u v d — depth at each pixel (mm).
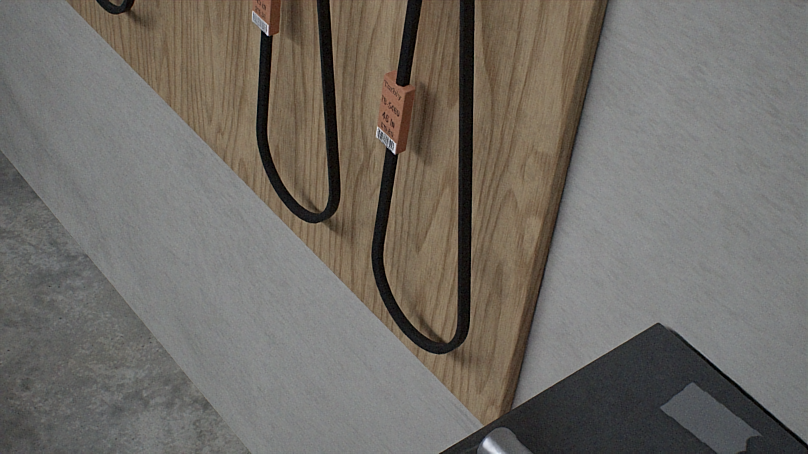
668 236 1167
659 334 1190
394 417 1734
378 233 1450
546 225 1278
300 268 1790
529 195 1272
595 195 1227
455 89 1303
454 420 1607
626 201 1194
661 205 1159
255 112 1671
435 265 1461
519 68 1210
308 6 1468
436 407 1631
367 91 1436
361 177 1518
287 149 1639
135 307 2404
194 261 2088
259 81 1535
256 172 1735
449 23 1269
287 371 1959
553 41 1157
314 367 1876
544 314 1367
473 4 1176
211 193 1934
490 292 1392
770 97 1012
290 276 1825
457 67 1286
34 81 2376
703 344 1184
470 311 1439
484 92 1267
